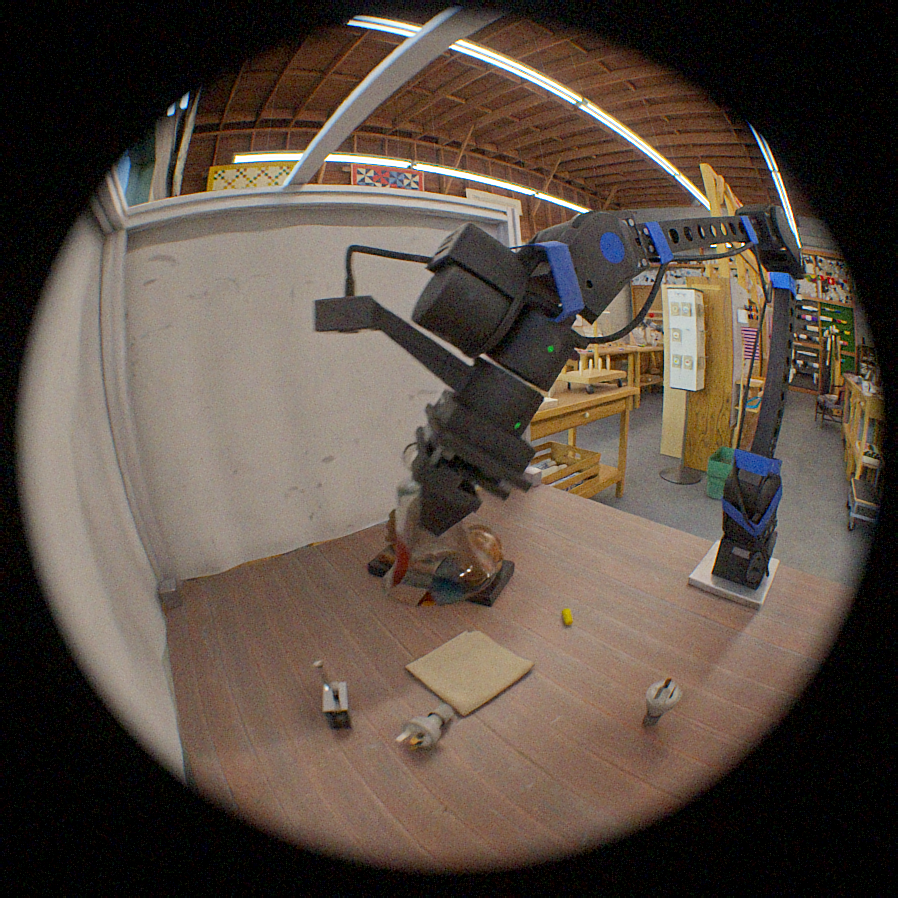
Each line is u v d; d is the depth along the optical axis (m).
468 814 0.227
